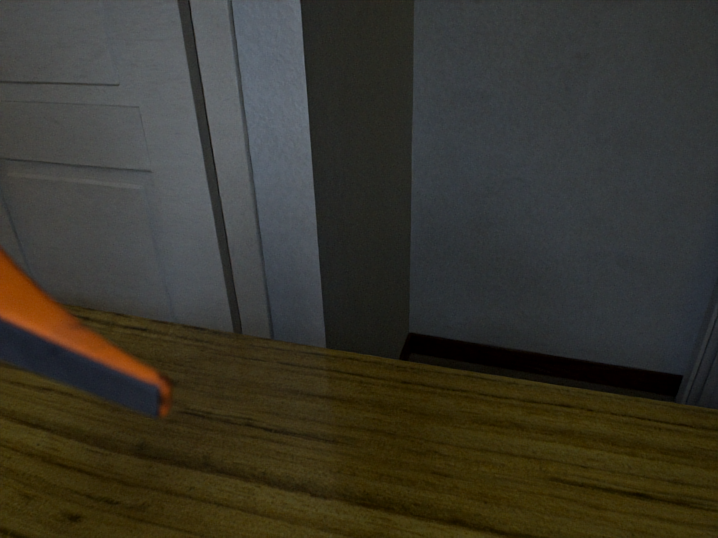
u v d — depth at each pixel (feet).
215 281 3.833
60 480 2.198
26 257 4.340
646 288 5.576
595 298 5.796
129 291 4.151
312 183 3.196
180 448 2.328
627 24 4.487
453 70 5.079
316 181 3.234
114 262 4.045
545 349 6.286
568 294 5.864
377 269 4.868
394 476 2.185
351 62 3.532
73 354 0.457
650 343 5.866
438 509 2.055
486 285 6.097
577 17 4.571
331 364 2.742
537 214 5.529
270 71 2.932
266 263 3.582
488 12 4.751
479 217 5.726
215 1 2.779
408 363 2.732
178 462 2.267
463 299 6.271
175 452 2.311
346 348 4.274
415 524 2.007
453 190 5.662
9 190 4.027
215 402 2.547
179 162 3.429
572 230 5.505
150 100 3.268
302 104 2.974
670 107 4.699
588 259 5.606
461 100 5.193
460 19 4.845
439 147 5.481
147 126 3.365
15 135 3.708
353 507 2.074
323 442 2.338
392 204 5.082
